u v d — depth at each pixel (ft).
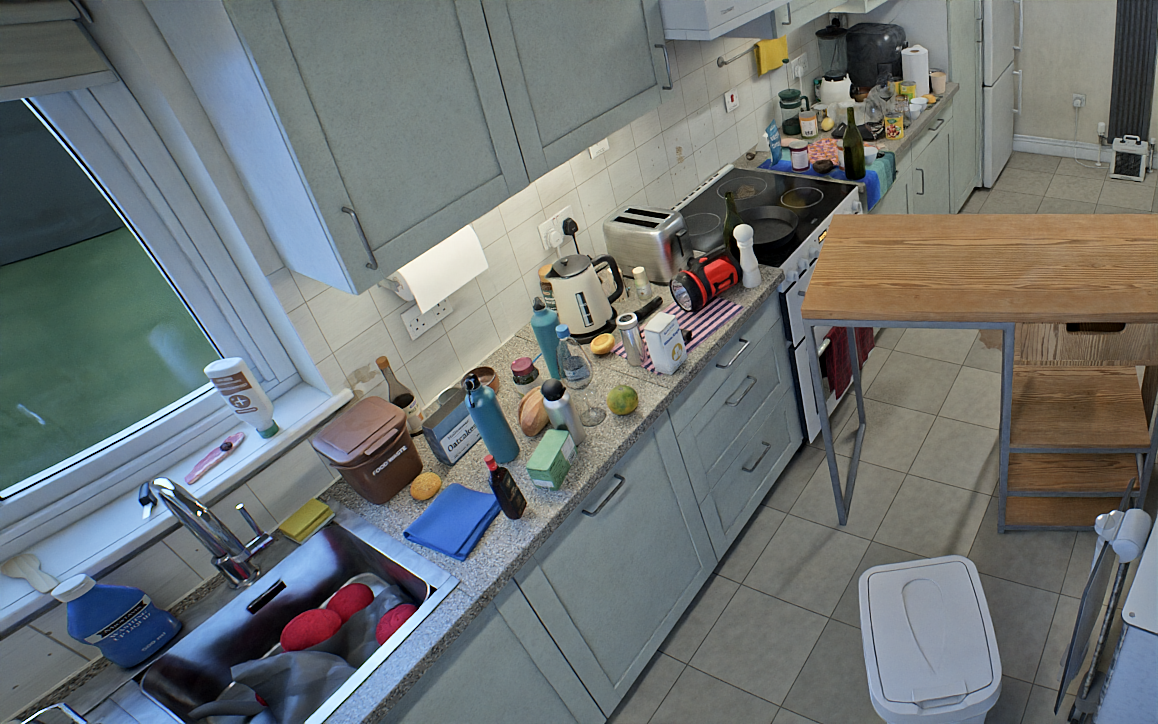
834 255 7.238
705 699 6.315
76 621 3.676
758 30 8.742
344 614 4.492
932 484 8.634
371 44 4.129
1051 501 7.957
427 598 4.230
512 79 5.246
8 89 3.559
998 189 15.190
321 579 4.718
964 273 6.804
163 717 3.654
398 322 5.595
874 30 11.723
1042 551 7.646
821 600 7.294
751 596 7.363
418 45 4.446
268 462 4.669
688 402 6.553
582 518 5.386
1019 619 6.928
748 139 10.321
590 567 5.517
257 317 4.885
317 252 4.234
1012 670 6.434
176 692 3.980
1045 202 14.585
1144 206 14.190
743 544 7.981
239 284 4.743
